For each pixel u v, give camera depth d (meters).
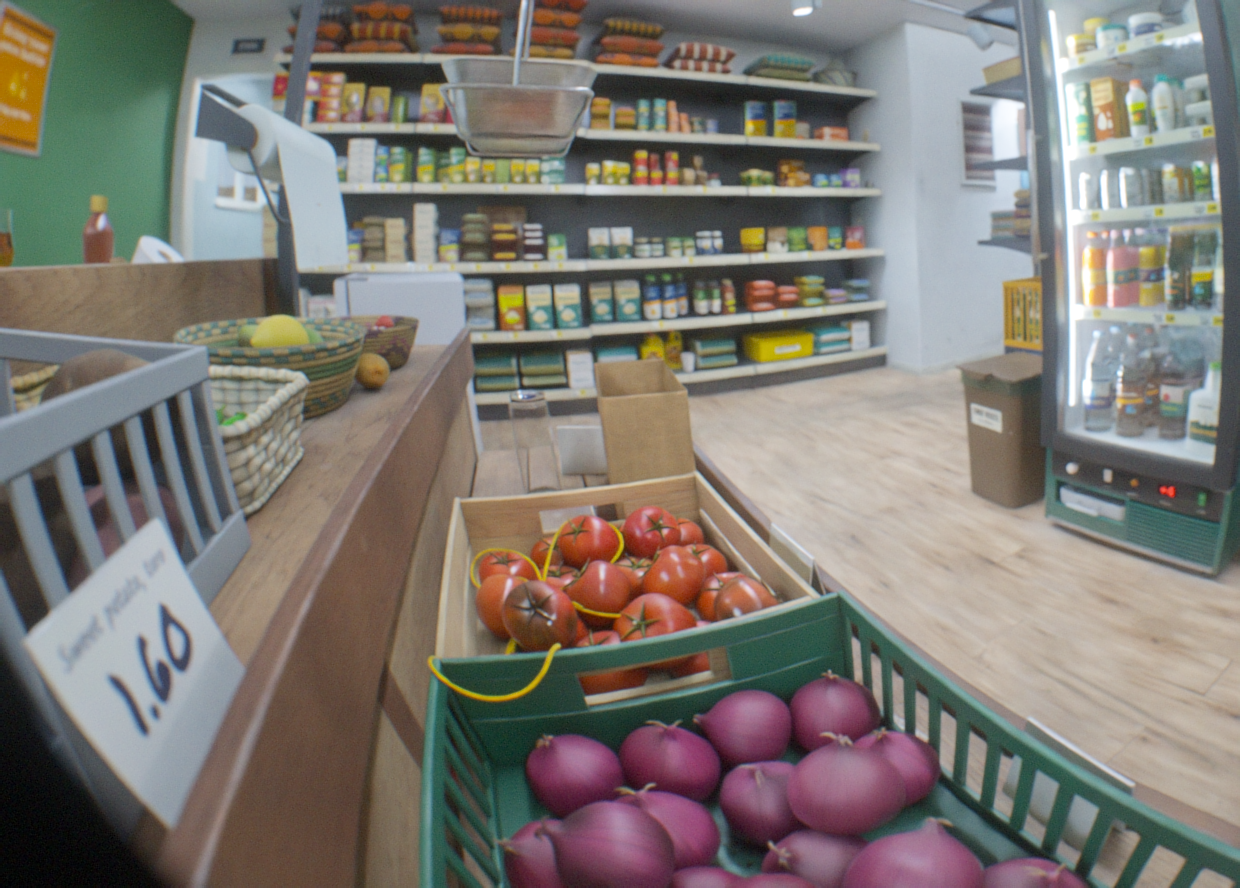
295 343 0.364
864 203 4.318
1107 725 0.688
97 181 0.918
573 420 2.641
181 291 0.315
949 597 1.239
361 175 2.189
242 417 0.209
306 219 0.480
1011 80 2.686
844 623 0.334
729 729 0.237
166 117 1.547
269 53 2.142
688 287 3.683
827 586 0.472
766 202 4.050
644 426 0.617
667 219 3.642
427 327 1.387
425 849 0.063
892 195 4.017
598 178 3.153
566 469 0.754
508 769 0.184
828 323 4.028
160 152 1.507
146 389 0.088
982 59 4.271
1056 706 0.775
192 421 0.120
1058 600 1.163
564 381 2.703
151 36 1.278
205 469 0.119
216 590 0.090
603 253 3.019
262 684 0.055
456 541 0.369
